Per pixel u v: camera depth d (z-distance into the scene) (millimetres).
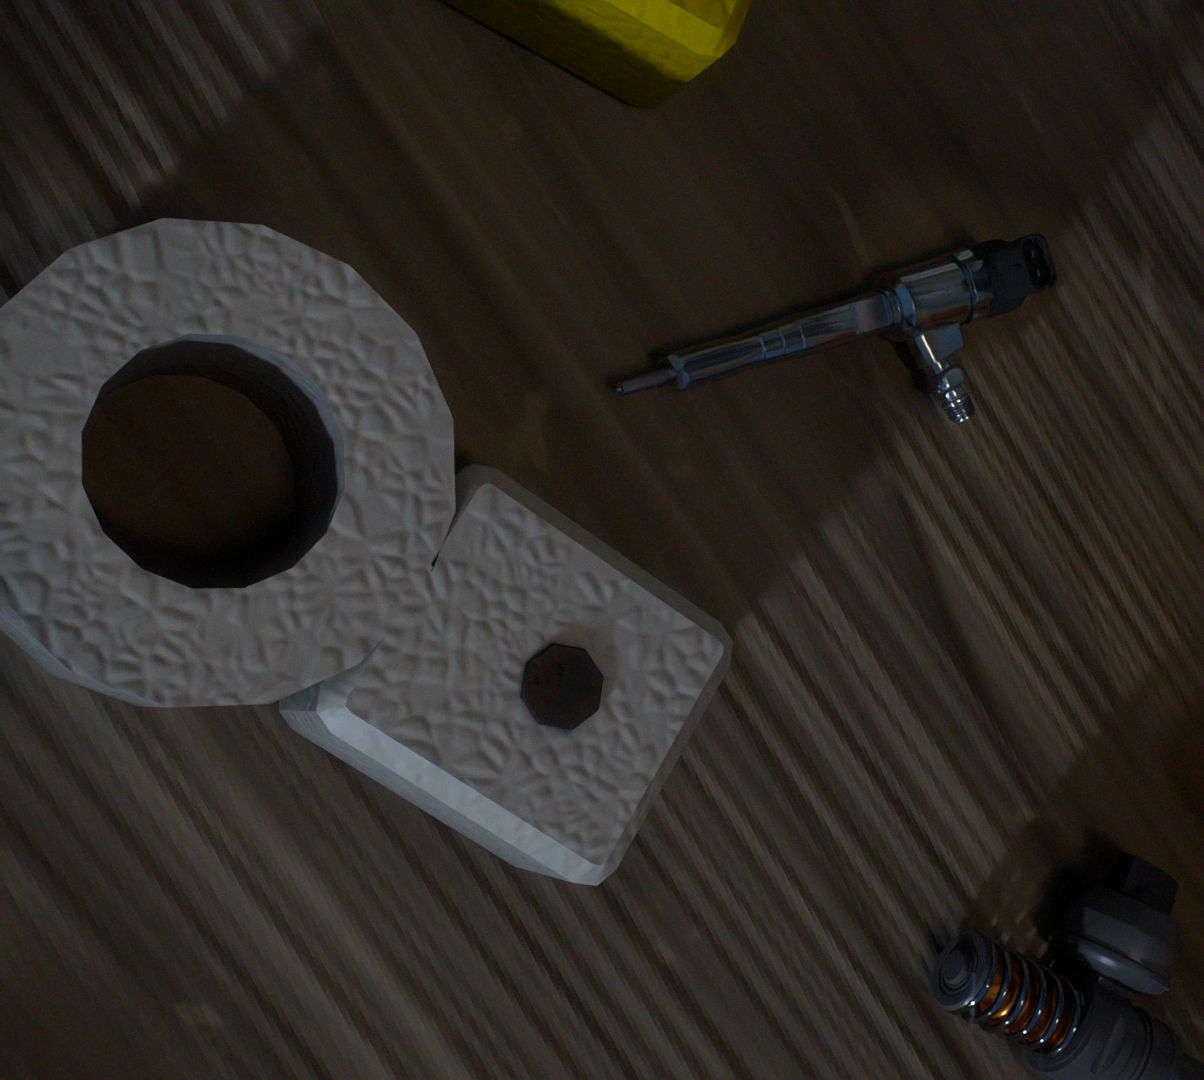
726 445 184
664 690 157
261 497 165
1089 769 197
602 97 182
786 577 185
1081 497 200
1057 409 200
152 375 161
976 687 193
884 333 188
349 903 164
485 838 159
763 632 183
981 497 195
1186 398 207
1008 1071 190
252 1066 159
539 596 153
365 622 147
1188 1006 200
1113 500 202
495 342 175
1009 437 197
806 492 187
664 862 177
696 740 179
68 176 161
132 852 157
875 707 188
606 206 181
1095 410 202
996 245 190
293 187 168
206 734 161
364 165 171
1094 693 199
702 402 183
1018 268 184
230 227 146
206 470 163
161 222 143
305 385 149
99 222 161
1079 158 205
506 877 170
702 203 185
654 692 156
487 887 169
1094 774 198
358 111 172
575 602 154
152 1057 156
